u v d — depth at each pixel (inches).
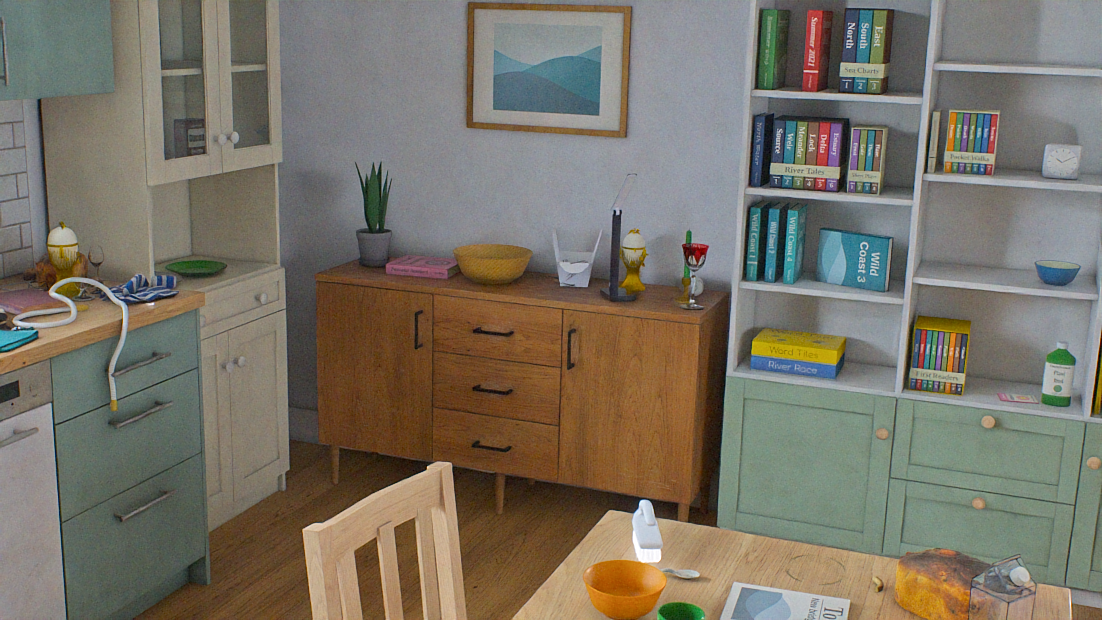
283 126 189.36
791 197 162.51
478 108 176.87
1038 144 150.45
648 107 168.24
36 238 149.84
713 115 165.28
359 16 180.94
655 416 159.56
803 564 90.18
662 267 172.23
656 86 167.25
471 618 143.24
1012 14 148.52
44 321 126.94
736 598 83.95
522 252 174.20
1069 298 152.81
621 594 83.94
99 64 137.35
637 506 176.92
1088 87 147.19
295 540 162.77
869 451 153.51
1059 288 143.98
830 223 161.39
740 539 94.19
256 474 170.66
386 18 179.46
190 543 145.29
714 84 164.38
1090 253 150.89
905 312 148.90
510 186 177.93
